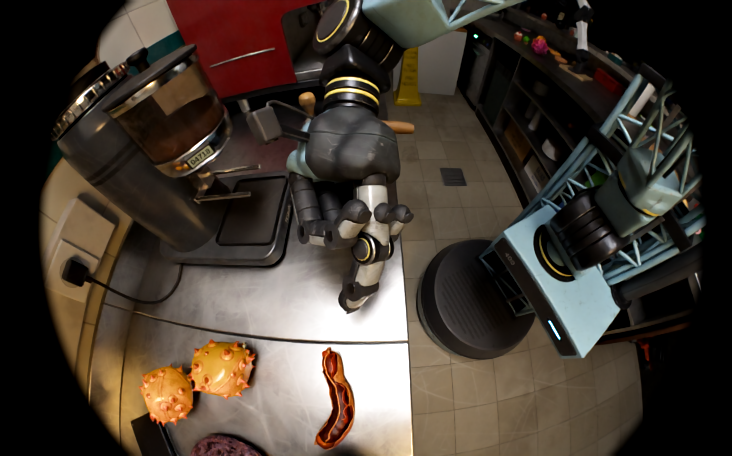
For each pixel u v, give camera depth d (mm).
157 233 276
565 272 405
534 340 1008
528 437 734
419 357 1027
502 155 1684
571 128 960
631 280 322
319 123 169
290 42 549
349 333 306
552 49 1158
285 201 380
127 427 185
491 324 820
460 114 2089
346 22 155
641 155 182
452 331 821
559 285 392
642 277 290
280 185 395
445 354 1025
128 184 191
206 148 196
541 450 676
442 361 1008
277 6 361
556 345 380
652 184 157
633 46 1835
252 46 440
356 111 182
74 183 195
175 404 194
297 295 337
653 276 258
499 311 844
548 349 969
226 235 344
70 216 172
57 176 157
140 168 196
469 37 1767
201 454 180
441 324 857
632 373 755
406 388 263
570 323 348
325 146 171
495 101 1656
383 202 183
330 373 257
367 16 153
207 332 303
